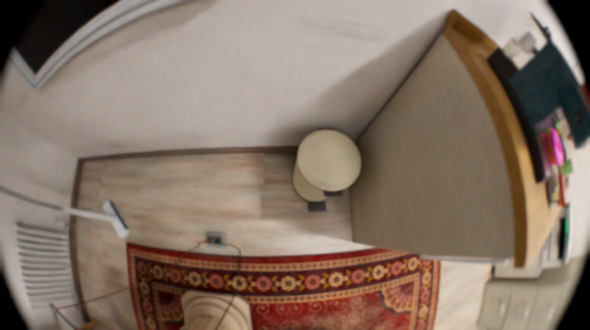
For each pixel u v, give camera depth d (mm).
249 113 706
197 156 1051
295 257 929
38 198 423
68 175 782
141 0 178
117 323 651
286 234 966
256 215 984
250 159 1067
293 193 1029
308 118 760
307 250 949
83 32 156
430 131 411
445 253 336
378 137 708
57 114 379
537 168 144
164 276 832
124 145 843
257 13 310
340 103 657
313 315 839
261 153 1081
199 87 528
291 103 657
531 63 101
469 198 284
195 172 1024
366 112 710
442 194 373
